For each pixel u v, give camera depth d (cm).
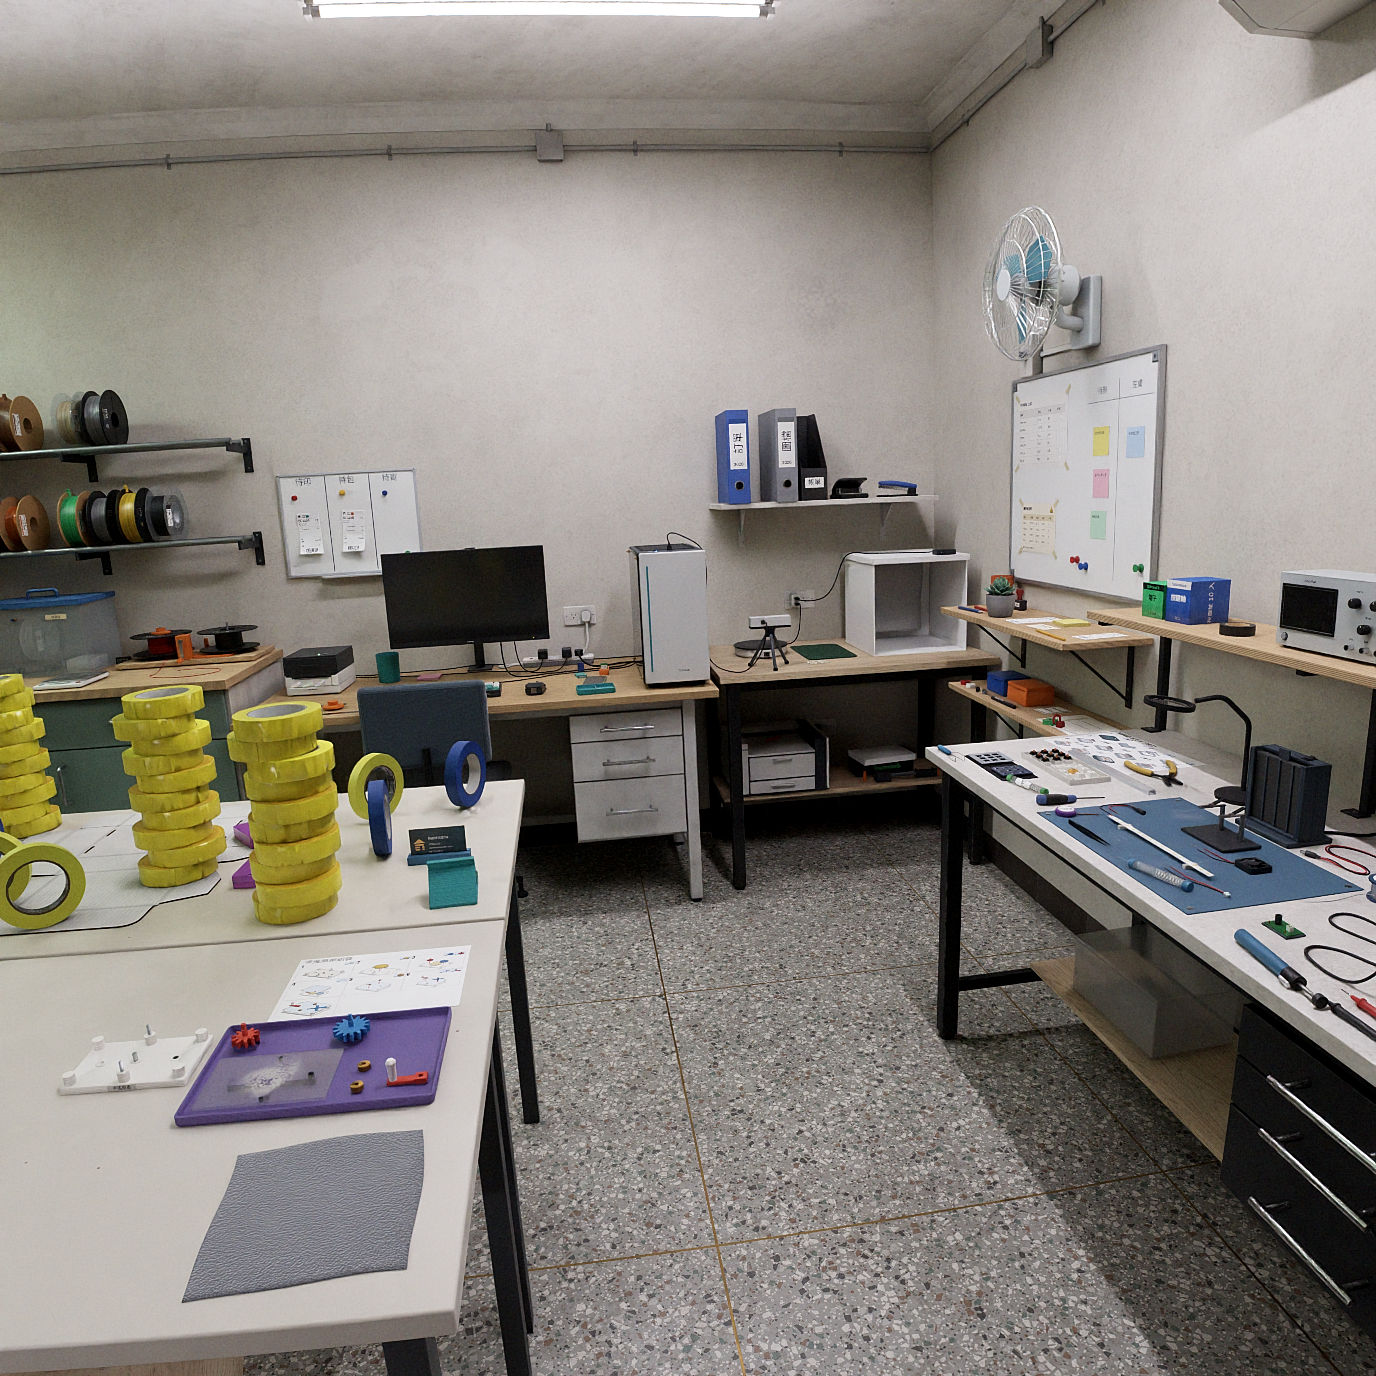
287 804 124.1
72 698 271.6
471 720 274.7
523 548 309.4
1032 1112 195.9
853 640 341.7
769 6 238.4
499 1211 129.4
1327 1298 143.1
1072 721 246.1
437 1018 102.6
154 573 324.5
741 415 313.7
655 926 292.6
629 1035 233.3
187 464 318.7
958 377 325.7
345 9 225.6
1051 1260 156.6
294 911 128.0
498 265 319.2
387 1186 76.8
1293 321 171.6
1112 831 157.9
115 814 178.9
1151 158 208.6
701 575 285.1
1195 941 120.4
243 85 276.3
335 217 308.9
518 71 281.8
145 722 136.2
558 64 278.6
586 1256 163.5
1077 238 242.9
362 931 126.2
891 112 321.4
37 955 120.9
